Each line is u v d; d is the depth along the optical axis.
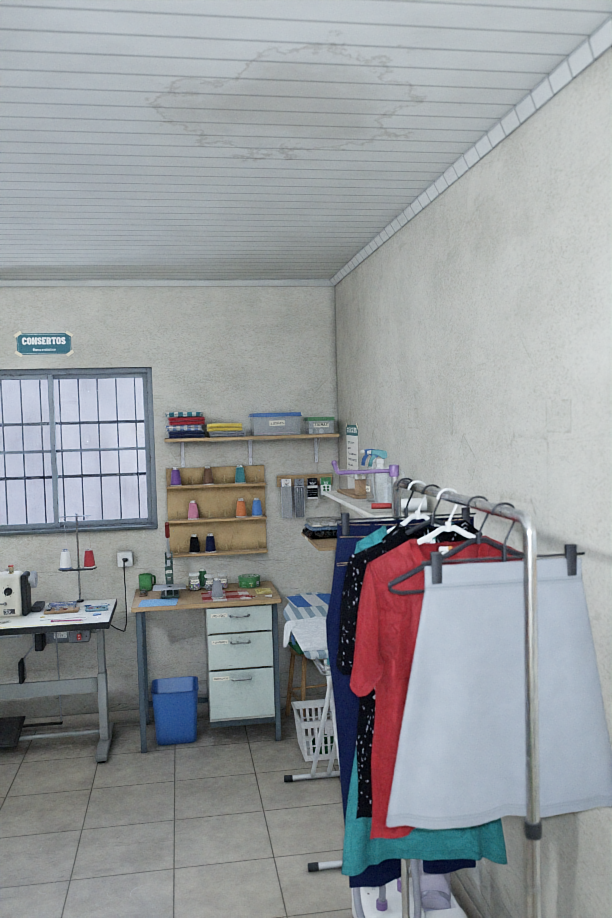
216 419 4.833
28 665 4.733
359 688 1.908
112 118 2.204
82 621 4.195
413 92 2.083
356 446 4.451
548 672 1.632
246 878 3.155
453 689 1.601
